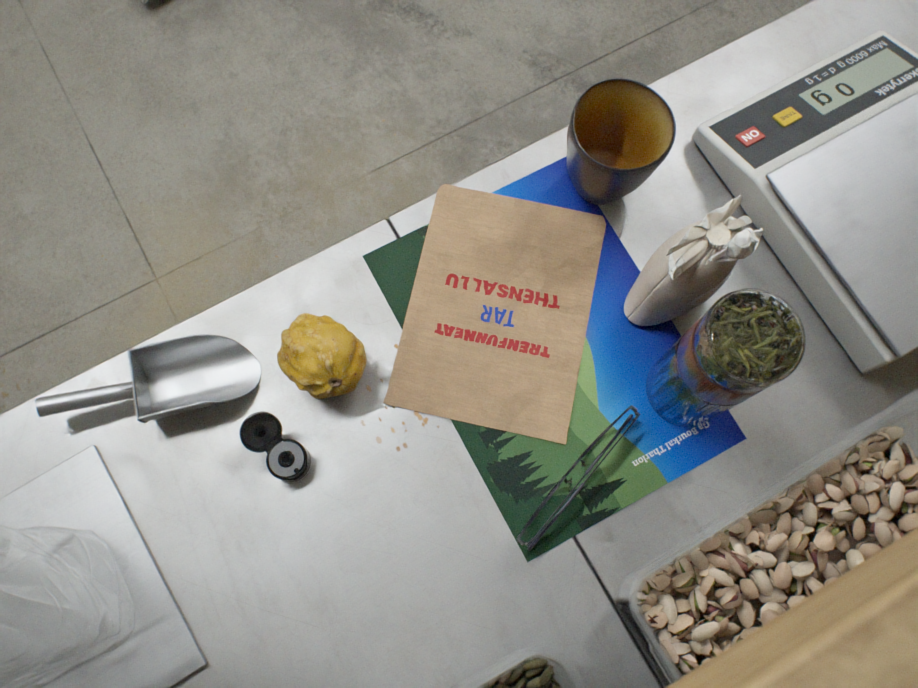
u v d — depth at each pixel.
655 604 0.534
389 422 0.650
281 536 0.625
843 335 0.653
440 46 1.748
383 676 0.597
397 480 0.637
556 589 0.616
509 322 0.672
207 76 1.723
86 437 0.645
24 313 1.572
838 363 0.667
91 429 0.647
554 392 0.655
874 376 0.664
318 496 0.633
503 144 1.683
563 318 0.673
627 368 0.663
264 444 0.622
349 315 0.675
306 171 1.662
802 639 0.100
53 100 1.703
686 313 0.678
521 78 1.728
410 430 0.649
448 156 1.675
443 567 0.619
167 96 1.708
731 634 0.533
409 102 1.709
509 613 0.610
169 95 1.709
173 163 1.665
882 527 0.536
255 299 0.678
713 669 0.109
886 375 0.665
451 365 0.661
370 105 1.706
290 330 0.620
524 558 0.622
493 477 0.638
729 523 0.519
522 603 0.612
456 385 0.657
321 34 1.754
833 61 0.714
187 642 0.597
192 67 1.728
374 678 0.597
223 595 0.612
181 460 0.640
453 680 0.597
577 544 0.627
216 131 1.686
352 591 0.614
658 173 0.714
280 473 0.617
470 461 0.642
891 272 0.622
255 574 0.617
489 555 0.622
